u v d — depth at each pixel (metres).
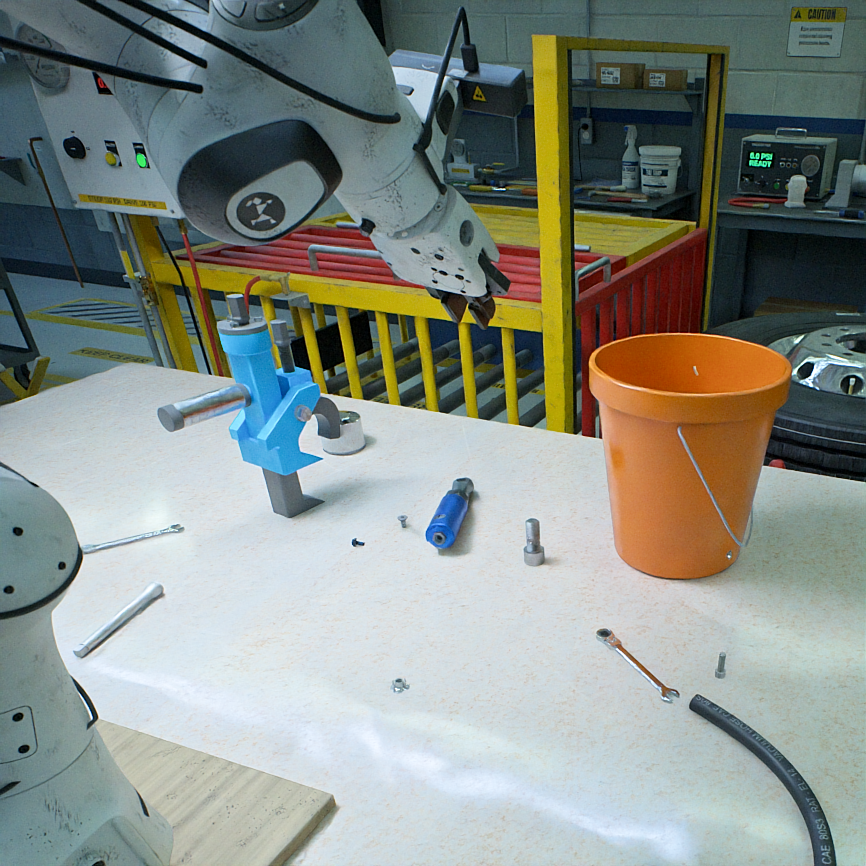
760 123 3.894
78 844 0.612
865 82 3.662
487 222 2.676
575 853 0.736
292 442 1.178
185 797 0.762
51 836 0.599
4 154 5.582
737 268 4.207
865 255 4.051
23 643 0.517
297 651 0.974
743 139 3.672
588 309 1.861
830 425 1.756
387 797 0.787
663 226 2.661
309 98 0.516
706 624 1.035
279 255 2.207
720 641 1.006
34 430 1.509
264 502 1.289
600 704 0.904
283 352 1.156
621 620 1.039
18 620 0.474
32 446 1.450
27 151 5.499
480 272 0.727
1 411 1.583
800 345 2.114
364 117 0.536
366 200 0.609
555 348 1.765
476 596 1.079
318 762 0.823
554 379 1.808
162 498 1.294
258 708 0.889
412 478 1.371
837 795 0.799
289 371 1.173
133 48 0.531
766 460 1.870
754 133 3.927
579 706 0.901
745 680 0.944
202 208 0.540
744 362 1.110
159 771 0.789
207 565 1.130
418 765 0.822
